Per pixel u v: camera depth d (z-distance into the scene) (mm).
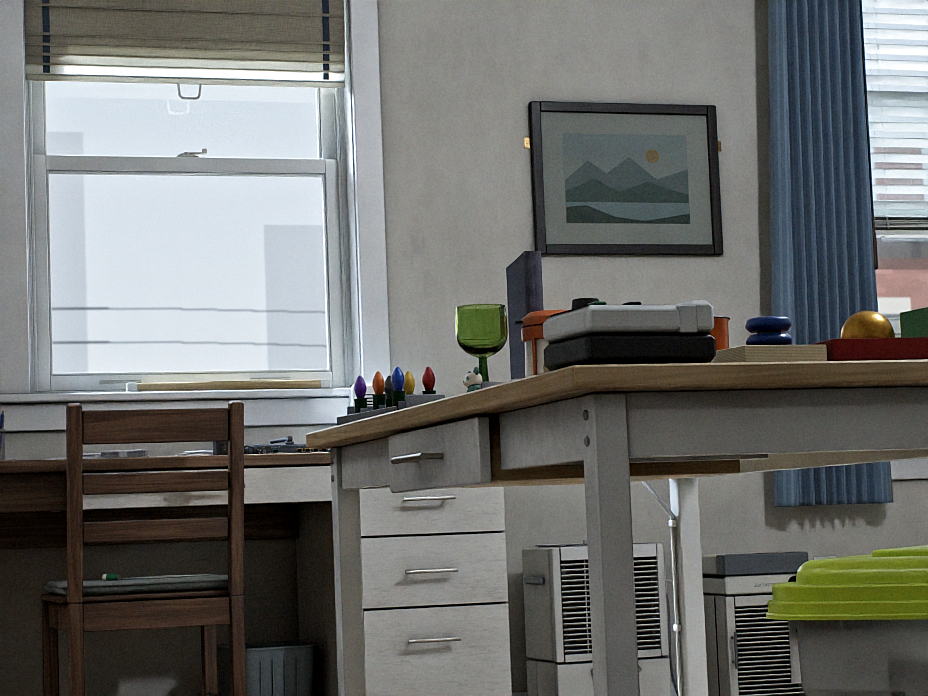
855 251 5704
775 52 5691
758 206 5780
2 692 5061
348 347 5475
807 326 5643
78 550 4395
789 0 5710
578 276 5603
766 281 5764
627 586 2250
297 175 5499
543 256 5580
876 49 5983
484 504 4827
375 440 3256
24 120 5197
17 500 4551
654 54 5733
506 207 5563
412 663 4740
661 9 5752
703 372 2263
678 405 2299
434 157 5517
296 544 5257
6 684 5065
